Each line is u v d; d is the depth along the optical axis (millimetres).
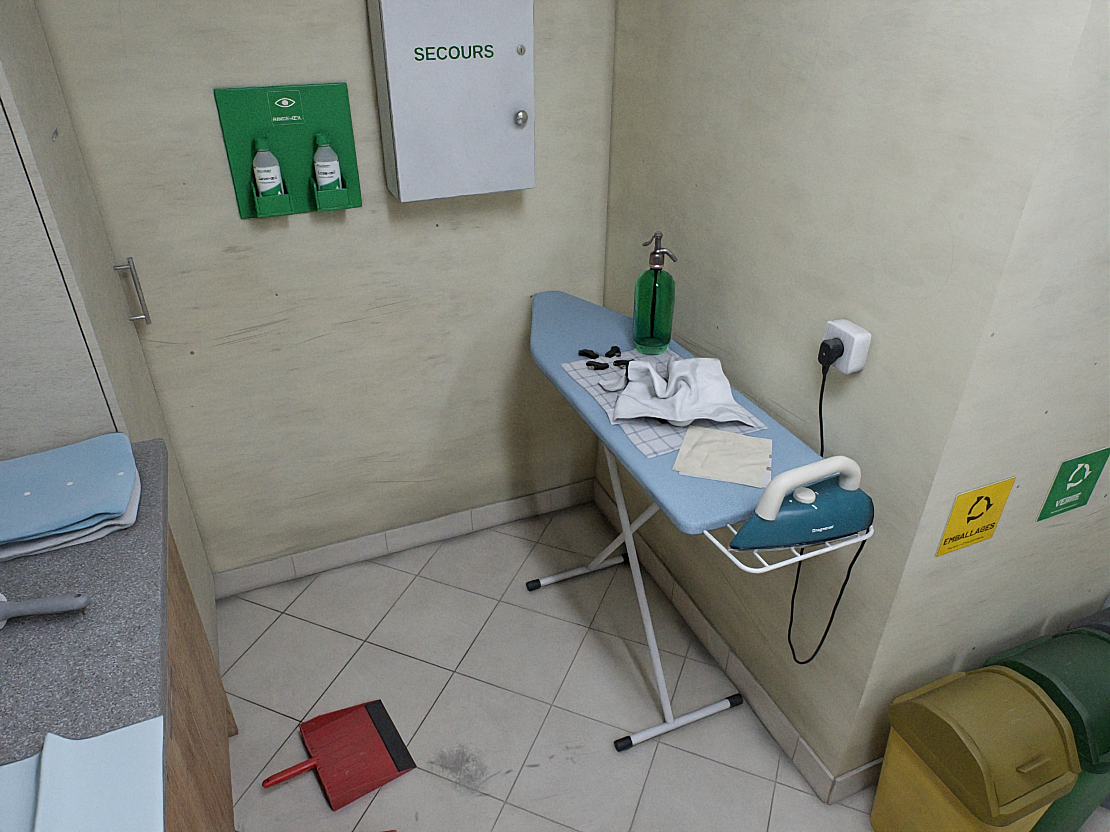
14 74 1236
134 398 1680
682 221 1918
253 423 2176
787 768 1926
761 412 1704
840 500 1346
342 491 2406
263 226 1927
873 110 1298
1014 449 1396
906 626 1567
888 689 1678
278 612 2363
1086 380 1378
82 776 908
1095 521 1677
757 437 1617
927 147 1214
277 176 1820
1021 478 1458
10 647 1082
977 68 1109
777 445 1591
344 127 1880
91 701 1005
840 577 1629
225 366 2063
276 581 2463
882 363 1395
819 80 1397
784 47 1463
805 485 1389
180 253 1881
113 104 1679
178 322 1959
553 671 2179
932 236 1239
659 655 2231
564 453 2695
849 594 1613
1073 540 1680
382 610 2374
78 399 1459
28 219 1285
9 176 1245
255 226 1919
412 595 2429
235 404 2127
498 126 1886
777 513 1316
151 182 1782
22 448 1462
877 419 1435
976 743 1446
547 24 1960
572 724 2031
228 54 1718
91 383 1454
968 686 1572
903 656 1628
